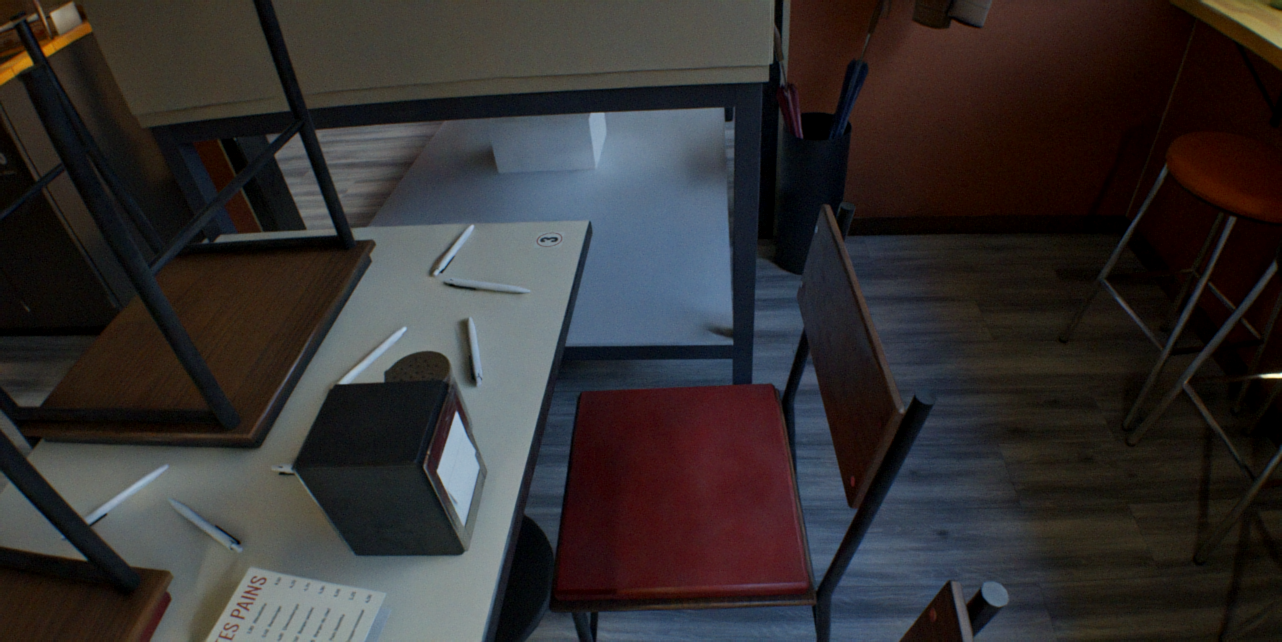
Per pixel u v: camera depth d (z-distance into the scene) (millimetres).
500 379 834
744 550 931
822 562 1411
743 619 1329
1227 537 1350
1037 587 1322
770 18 1103
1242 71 1585
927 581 1358
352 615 565
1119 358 1798
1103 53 1857
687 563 921
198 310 927
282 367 819
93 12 1124
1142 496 1458
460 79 1203
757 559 919
